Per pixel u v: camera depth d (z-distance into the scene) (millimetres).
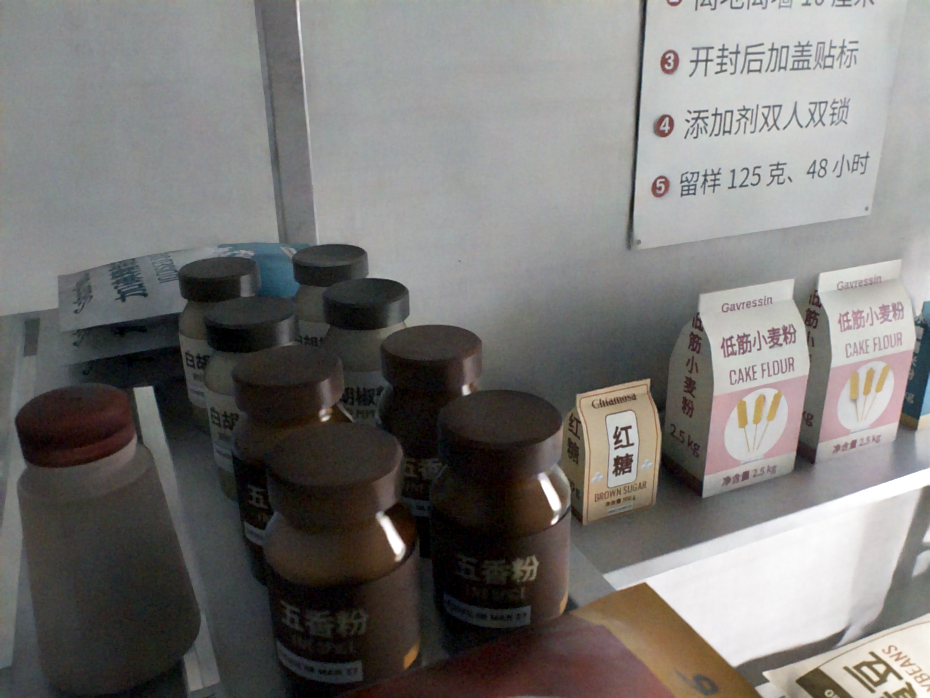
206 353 476
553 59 1103
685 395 1192
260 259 595
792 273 1425
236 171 983
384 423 369
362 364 428
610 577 1053
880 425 1310
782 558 1692
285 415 334
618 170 1206
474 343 369
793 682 1551
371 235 1081
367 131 1032
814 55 1276
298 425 340
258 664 326
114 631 305
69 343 550
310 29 963
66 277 612
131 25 886
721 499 1200
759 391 1167
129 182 938
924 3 1340
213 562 387
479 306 1187
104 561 297
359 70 1002
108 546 297
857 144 1377
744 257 1366
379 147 1045
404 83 1031
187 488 447
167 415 528
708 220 1300
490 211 1142
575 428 1112
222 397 406
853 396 1258
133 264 588
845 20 1278
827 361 1218
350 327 425
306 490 261
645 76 1164
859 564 1816
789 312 1184
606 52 1132
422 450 362
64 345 547
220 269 479
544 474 300
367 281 454
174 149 946
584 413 1102
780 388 1182
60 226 924
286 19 694
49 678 315
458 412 307
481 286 1177
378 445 284
